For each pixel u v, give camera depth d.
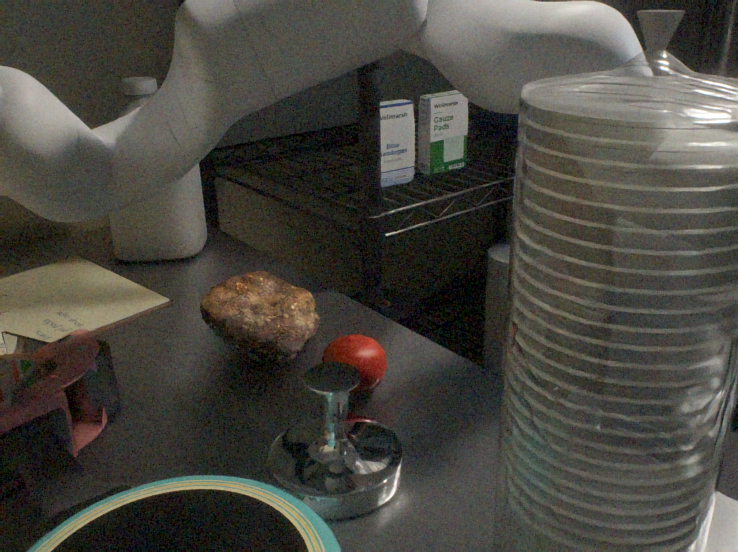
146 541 0.394
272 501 0.422
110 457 0.553
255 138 1.202
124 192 0.542
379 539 0.468
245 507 0.417
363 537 0.469
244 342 0.658
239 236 1.239
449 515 0.487
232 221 1.221
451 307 1.666
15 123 0.434
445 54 0.533
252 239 1.258
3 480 0.499
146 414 0.606
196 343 0.721
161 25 1.047
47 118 0.453
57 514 0.432
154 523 0.407
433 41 0.556
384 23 0.463
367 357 0.599
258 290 0.716
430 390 0.632
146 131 0.546
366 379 0.598
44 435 0.507
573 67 0.488
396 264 1.507
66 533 0.402
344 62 0.478
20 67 0.945
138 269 0.906
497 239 1.656
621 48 0.504
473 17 0.505
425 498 0.503
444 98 0.929
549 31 0.472
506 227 1.646
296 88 0.485
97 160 0.517
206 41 0.448
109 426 0.591
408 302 1.042
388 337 0.725
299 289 0.741
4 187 0.472
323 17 0.452
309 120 1.261
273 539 0.393
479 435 0.570
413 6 0.464
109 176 0.535
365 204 0.798
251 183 1.223
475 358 1.786
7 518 0.493
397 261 1.507
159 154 0.539
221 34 0.448
